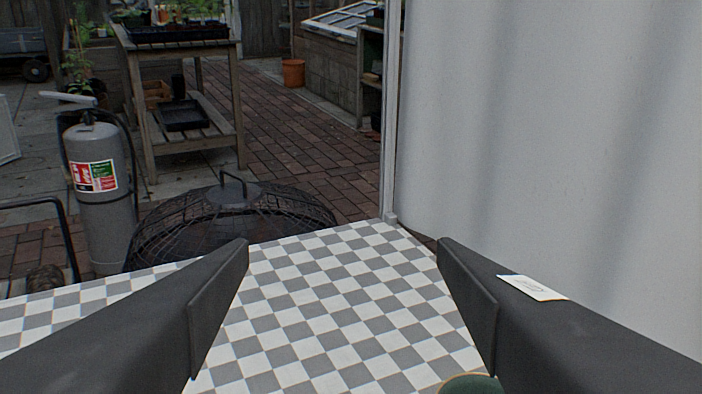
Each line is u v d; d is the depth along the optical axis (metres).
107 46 4.484
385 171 0.922
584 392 0.077
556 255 0.637
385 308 0.725
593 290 0.590
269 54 6.949
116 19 3.534
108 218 2.074
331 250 0.868
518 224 0.675
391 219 0.944
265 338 0.666
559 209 0.616
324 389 0.588
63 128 2.792
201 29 2.841
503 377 0.113
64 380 0.078
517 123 0.645
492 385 0.419
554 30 0.569
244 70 6.159
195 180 3.096
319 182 3.077
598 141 0.557
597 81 0.542
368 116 4.381
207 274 0.139
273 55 7.121
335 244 0.887
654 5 0.476
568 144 0.585
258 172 3.216
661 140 0.472
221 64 6.501
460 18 0.730
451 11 0.741
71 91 3.540
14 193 2.912
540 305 0.112
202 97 3.893
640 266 0.514
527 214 0.658
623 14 0.505
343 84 4.490
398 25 0.825
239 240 0.182
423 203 0.899
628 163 0.520
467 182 0.796
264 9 6.700
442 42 0.771
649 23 0.484
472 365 0.624
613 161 0.545
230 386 0.591
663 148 0.471
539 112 0.609
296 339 0.665
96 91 3.612
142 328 0.100
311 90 5.181
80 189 2.019
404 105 0.883
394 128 0.896
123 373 0.084
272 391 0.584
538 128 0.615
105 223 2.078
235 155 3.495
